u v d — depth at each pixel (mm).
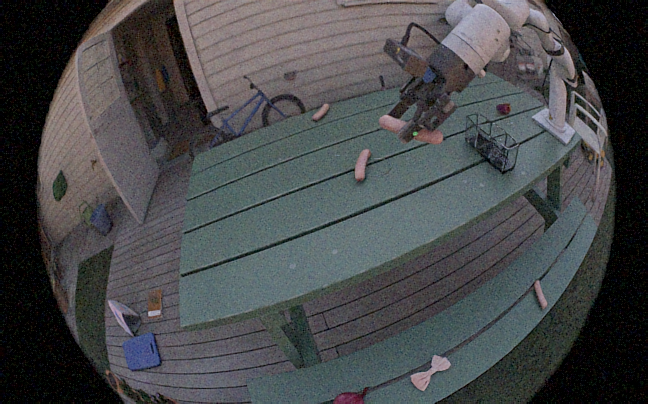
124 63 2164
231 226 640
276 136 931
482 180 576
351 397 464
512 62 2118
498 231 1242
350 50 2503
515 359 683
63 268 1670
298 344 696
